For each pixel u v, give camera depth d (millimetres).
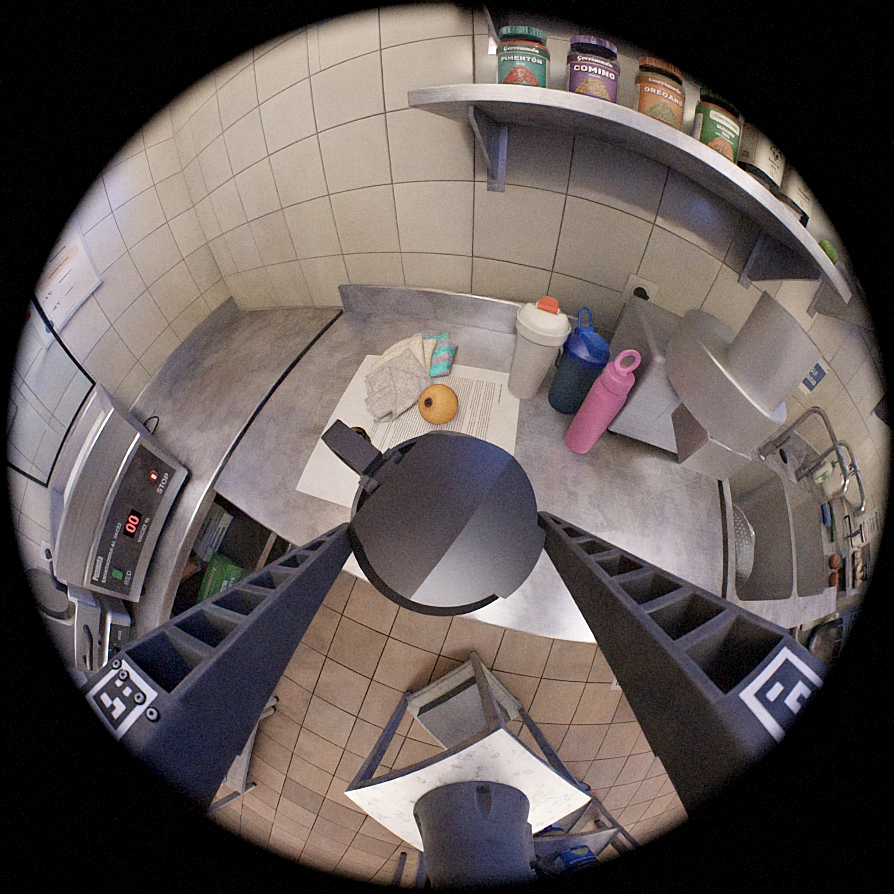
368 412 558
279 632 53
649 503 441
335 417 562
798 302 183
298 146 320
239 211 495
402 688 904
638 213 322
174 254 482
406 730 776
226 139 222
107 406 241
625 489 460
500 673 939
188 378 704
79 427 247
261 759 510
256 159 329
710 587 329
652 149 143
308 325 774
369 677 927
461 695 721
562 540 89
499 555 98
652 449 505
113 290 287
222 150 256
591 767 545
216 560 623
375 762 334
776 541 383
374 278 700
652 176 234
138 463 318
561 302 595
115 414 242
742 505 607
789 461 452
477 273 607
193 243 540
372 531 108
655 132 89
